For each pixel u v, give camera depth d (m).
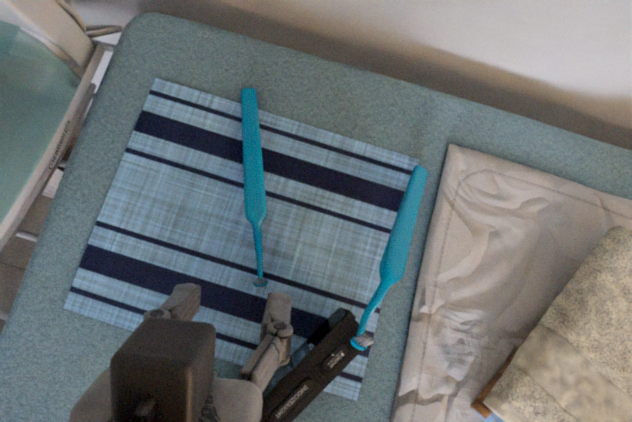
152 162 0.347
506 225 0.354
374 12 0.378
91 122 0.352
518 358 0.314
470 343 0.334
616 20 0.314
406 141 0.366
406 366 0.328
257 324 0.328
